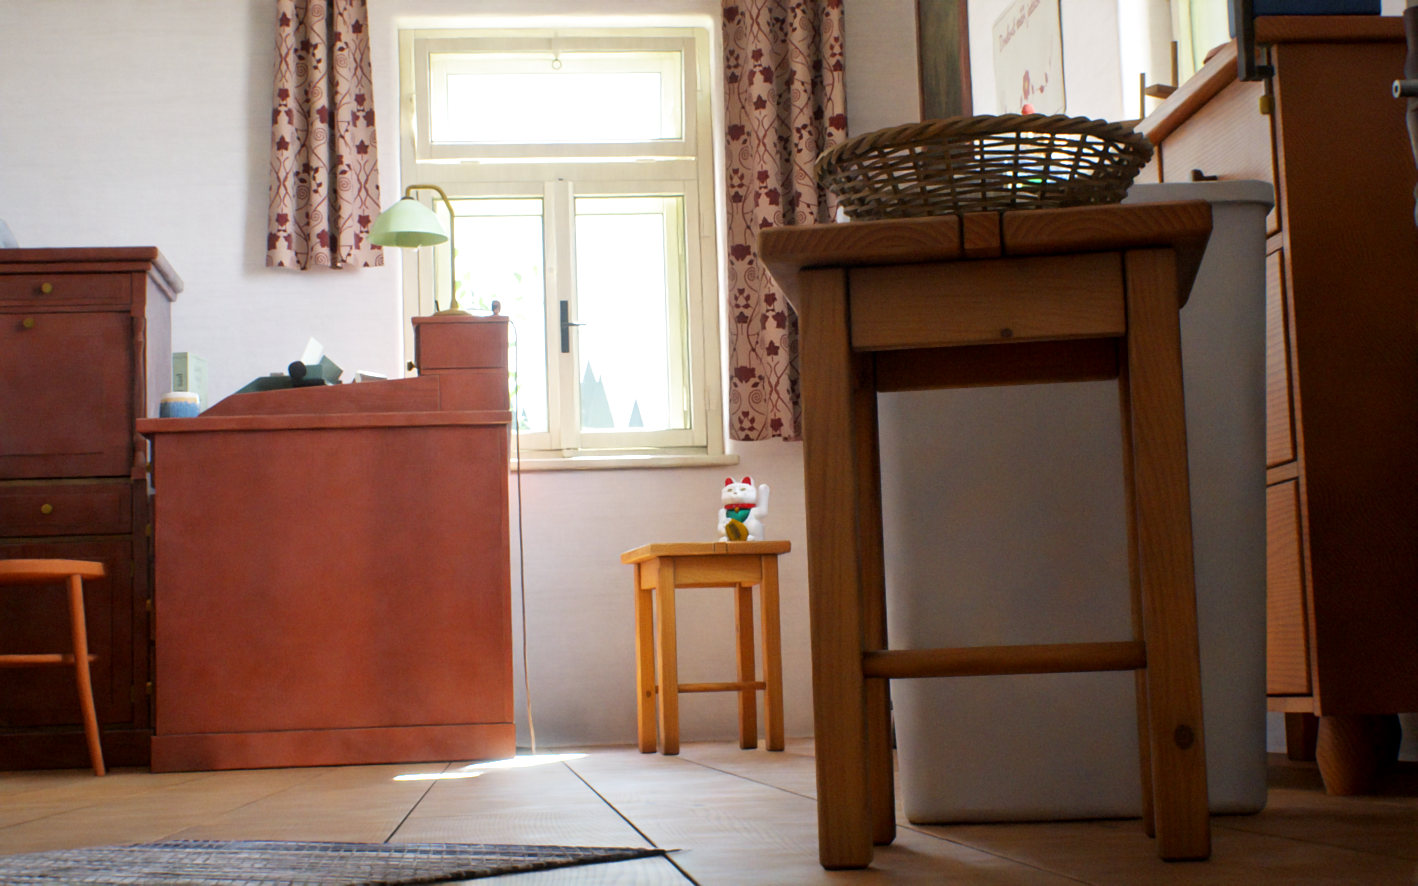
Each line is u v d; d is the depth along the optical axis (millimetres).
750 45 6306
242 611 4883
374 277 6266
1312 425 2312
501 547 4953
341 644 4895
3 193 6196
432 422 4952
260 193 6264
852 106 6457
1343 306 2331
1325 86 2358
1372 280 2337
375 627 4906
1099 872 1473
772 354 6181
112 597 5654
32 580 4921
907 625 2051
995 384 1837
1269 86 2377
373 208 6201
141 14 6293
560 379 6362
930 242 1584
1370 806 2089
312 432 4944
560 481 6246
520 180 6448
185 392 5060
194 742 4832
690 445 6391
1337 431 2314
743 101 6357
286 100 6171
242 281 6229
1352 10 2361
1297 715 3247
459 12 6382
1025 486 2042
